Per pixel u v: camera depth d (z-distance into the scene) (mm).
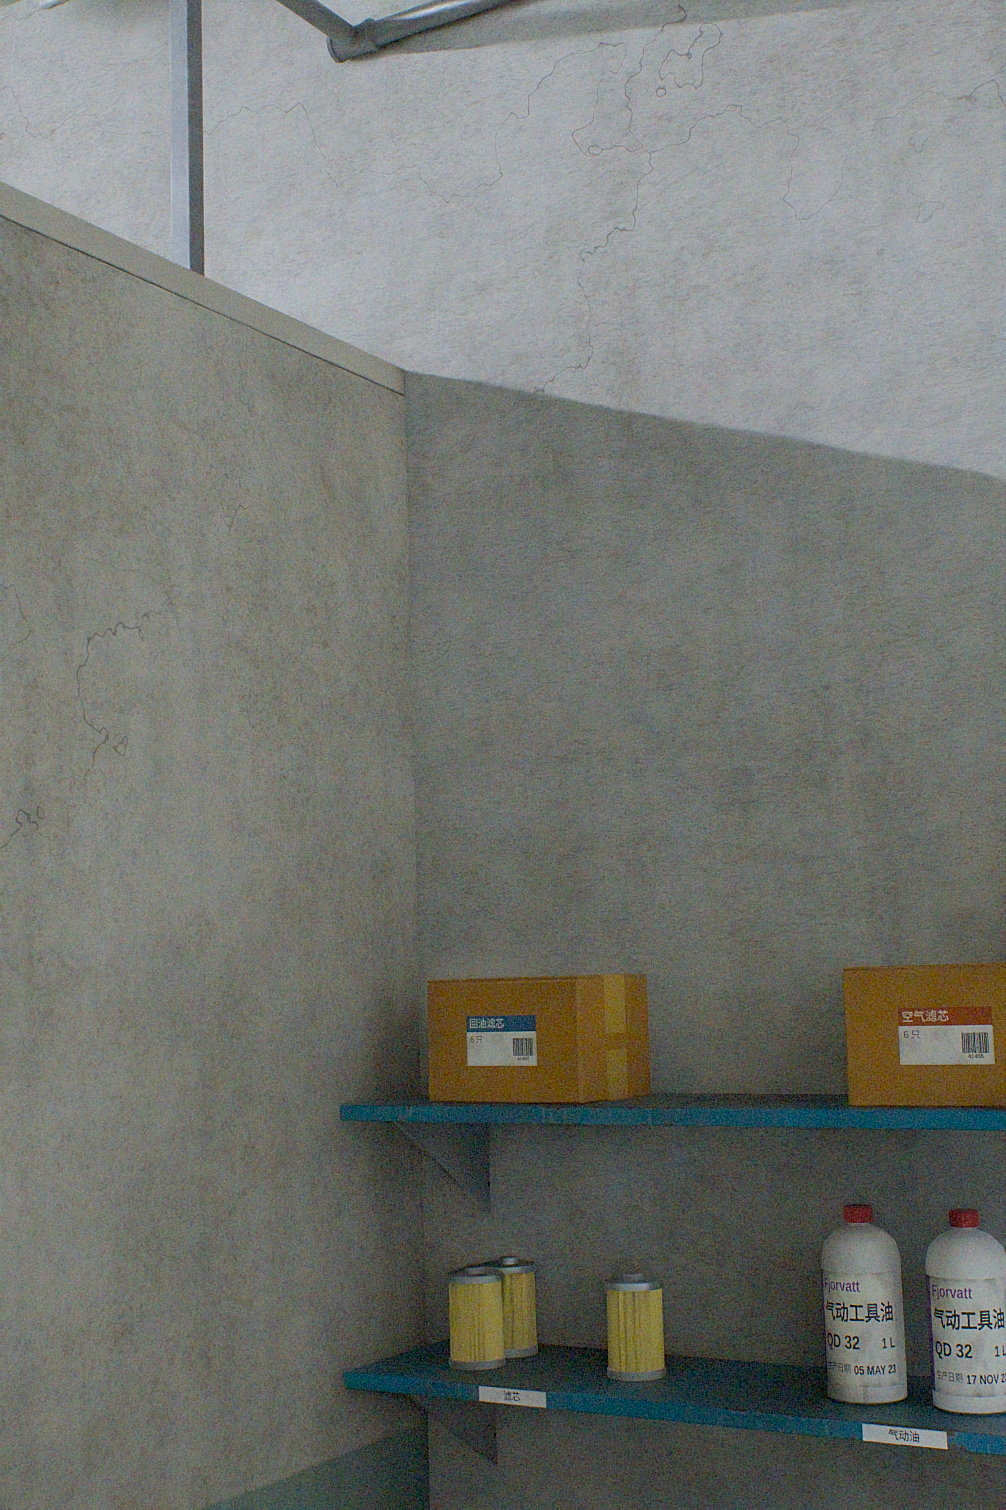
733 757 2397
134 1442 2062
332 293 2795
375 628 2592
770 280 2429
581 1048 2225
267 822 2352
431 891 2614
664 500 2480
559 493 2564
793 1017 2325
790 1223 2304
